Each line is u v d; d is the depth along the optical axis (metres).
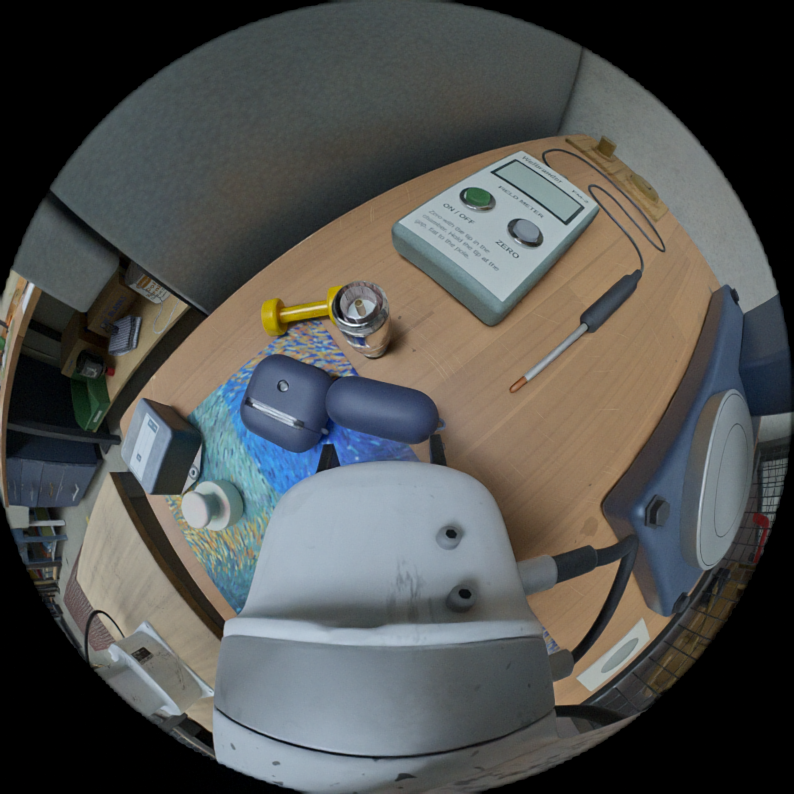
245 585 0.161
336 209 0.229
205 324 0.194
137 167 0.073
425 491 0.072
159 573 0.199
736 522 0.079
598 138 0.221
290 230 0.217
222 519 0.152
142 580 0.198
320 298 0.190
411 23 0.054
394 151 0.197
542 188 0.162
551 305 0.180
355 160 0.186
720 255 0.155
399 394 0.127
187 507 0.136
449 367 0.178
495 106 0.176
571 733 0.107
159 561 0.208
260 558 0.068
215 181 0.128
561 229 0.156
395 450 0.170
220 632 0.198
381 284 0.189
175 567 0.224
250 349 0.187
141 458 0.143
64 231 0.056
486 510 0.074
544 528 0.159
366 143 0.174
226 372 0.186
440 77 0.124
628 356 0.171
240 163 0.129
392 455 0.170
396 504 0.068
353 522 0.064
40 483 0.526
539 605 0.150
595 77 0.098
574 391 0.171
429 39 0.075
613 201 0.195
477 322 0.181
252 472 0.173
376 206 0.200
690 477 0.107
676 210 0.193
